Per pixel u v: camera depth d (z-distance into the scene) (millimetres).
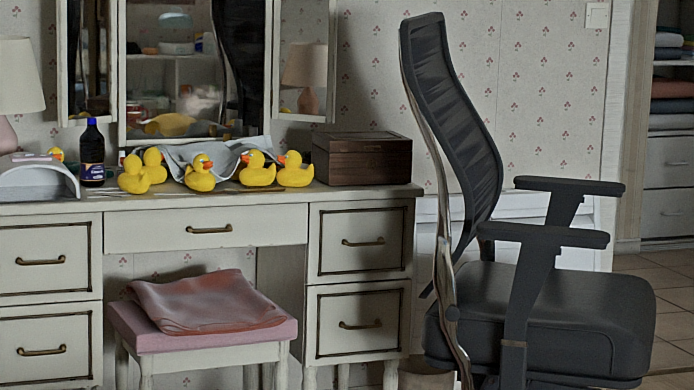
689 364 4346
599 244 2594
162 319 3044
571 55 3863
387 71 3665
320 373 3777
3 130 3154
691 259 5774
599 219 3890
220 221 3115
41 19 3302
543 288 2938
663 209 6028
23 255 2964
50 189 3074
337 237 3232
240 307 3182
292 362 3738
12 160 2973
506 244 3786
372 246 3271
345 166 3242
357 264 3266
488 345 2756
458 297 2868
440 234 2724
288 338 3158
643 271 5537
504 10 3756
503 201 3781
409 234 3301
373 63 3645
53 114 3360
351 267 3261
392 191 3244
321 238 3211
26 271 2974
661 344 4550
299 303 3290
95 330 3059
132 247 3051
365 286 3286
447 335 2757
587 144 3943
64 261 2967
